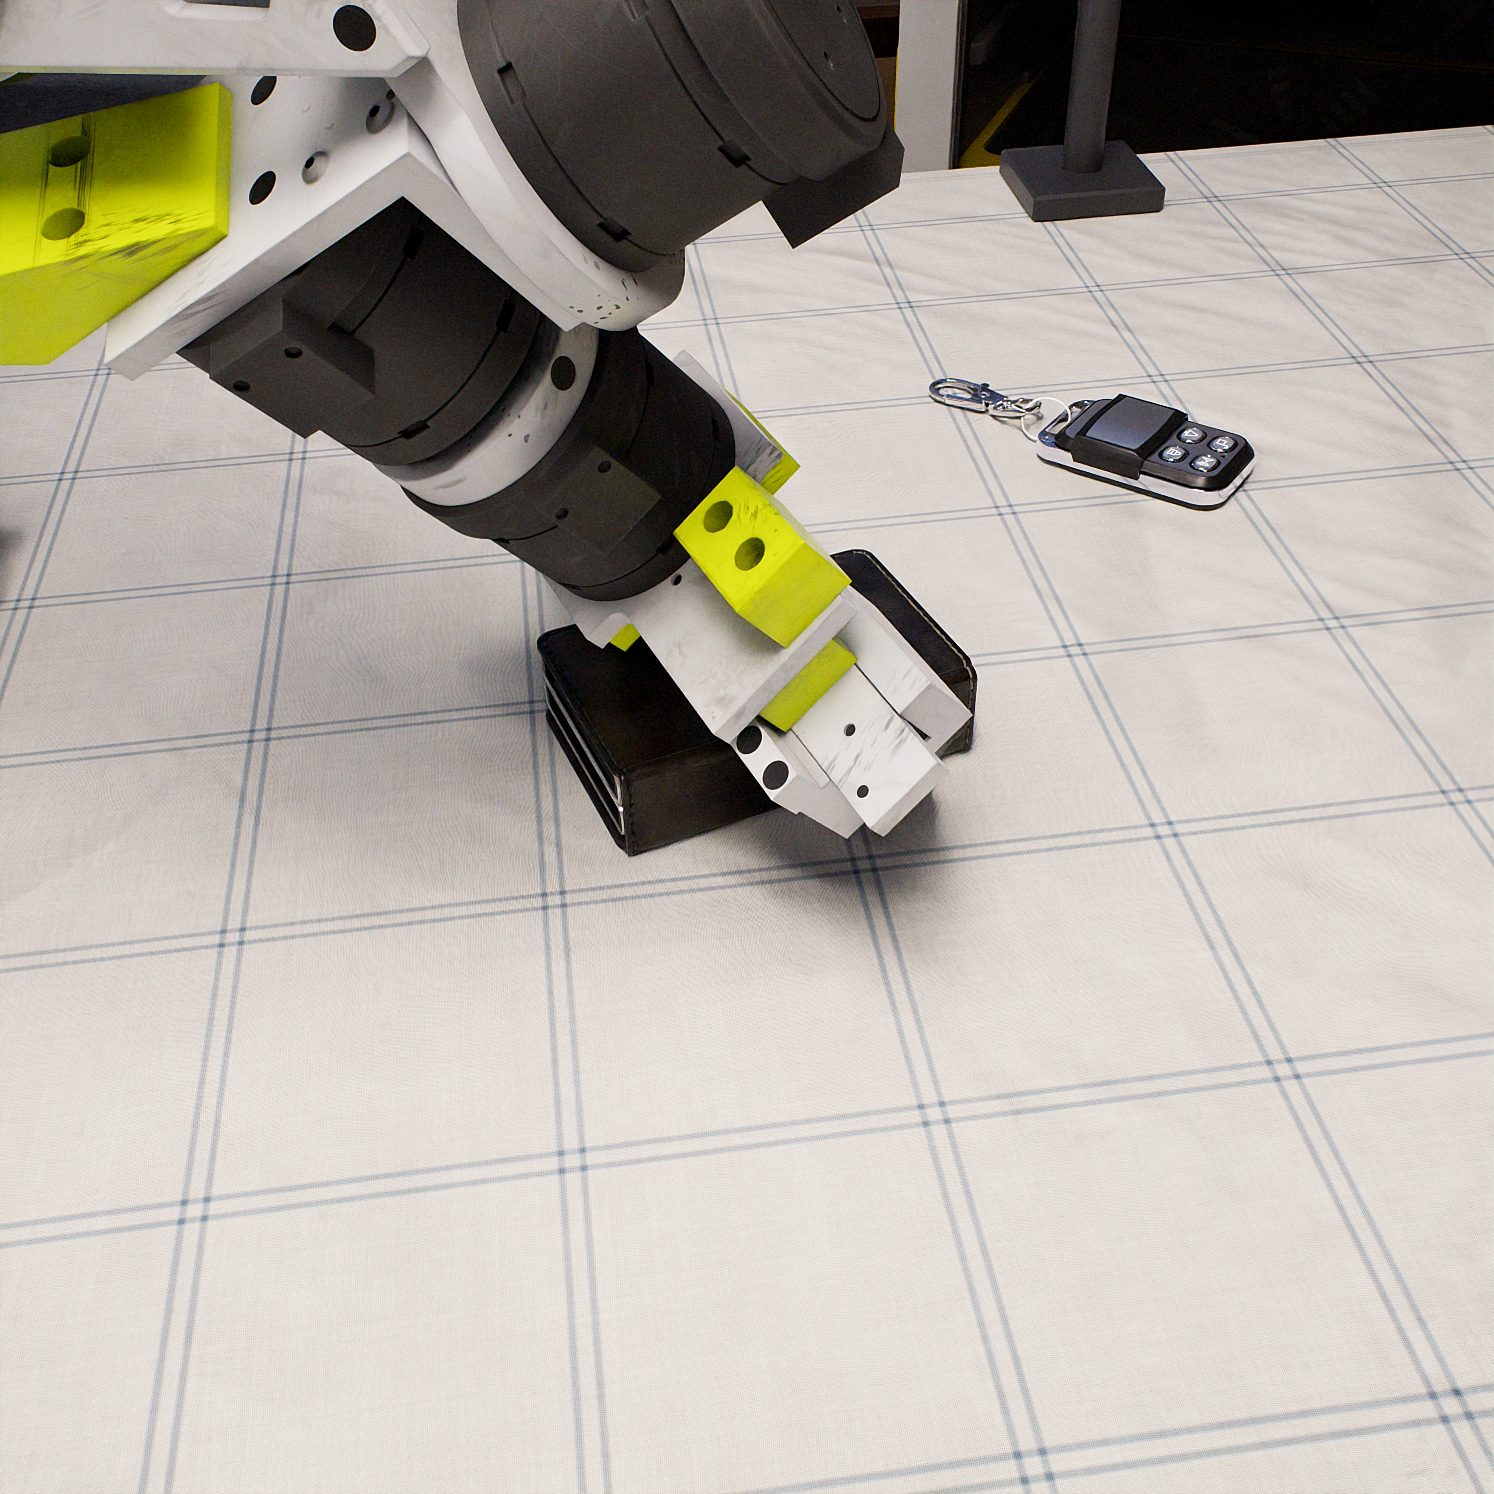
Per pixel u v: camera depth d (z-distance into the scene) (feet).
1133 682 1.567
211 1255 1.114
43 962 1.325
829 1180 1.147
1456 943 1.302
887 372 2.060
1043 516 1.796
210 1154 1.177
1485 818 1.411
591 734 1.382
